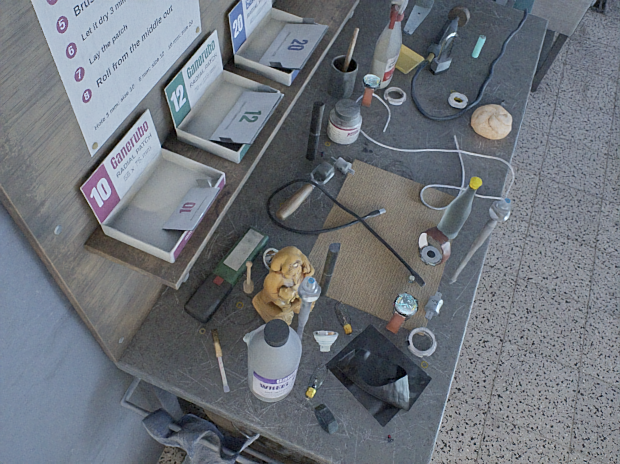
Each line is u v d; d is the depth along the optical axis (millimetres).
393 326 1005
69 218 645
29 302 687
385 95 1402
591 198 2459
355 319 1063
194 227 687
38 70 502
